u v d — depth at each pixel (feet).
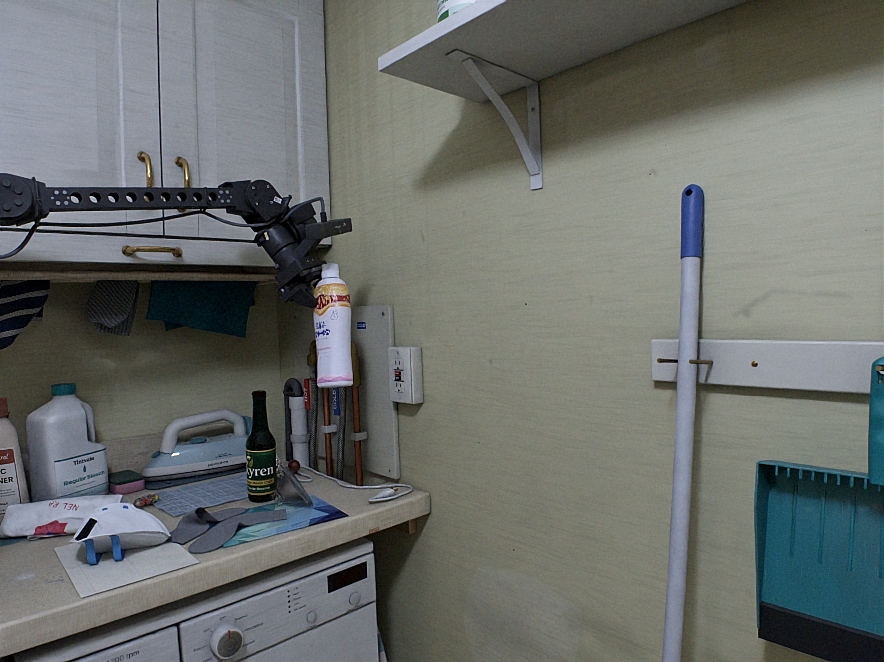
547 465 3.160
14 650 2.291
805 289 2.182
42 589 2.587
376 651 3.690
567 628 3.106
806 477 2.131
